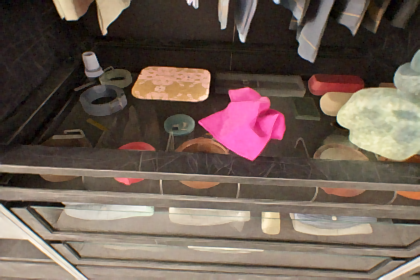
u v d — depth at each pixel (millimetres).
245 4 419
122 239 604
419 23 638
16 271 843
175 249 781
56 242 649
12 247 769
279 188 511
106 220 643
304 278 779
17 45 512
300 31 534
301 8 435
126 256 761
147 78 608
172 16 747
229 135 456
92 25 775
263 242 593
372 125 417
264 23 751
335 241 604
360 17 385
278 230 609
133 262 734
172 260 741
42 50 587
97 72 608
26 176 514
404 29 687
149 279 853
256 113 463
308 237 626
